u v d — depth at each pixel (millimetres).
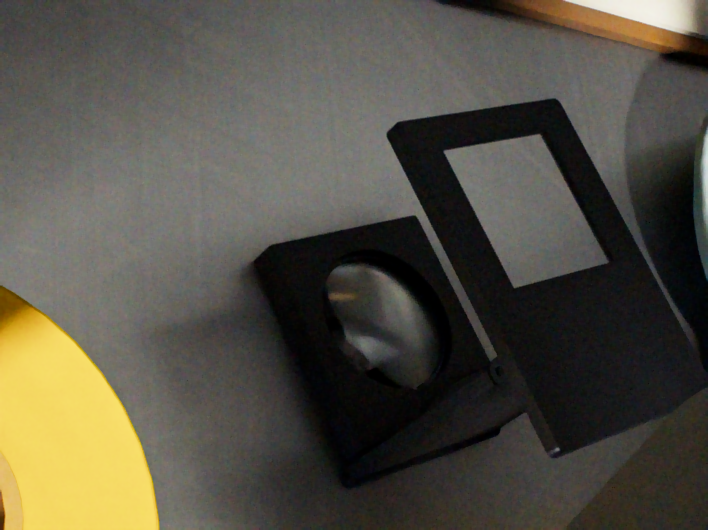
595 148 350
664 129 368
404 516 278
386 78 319
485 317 239
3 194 255
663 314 260
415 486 282
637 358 251
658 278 345
